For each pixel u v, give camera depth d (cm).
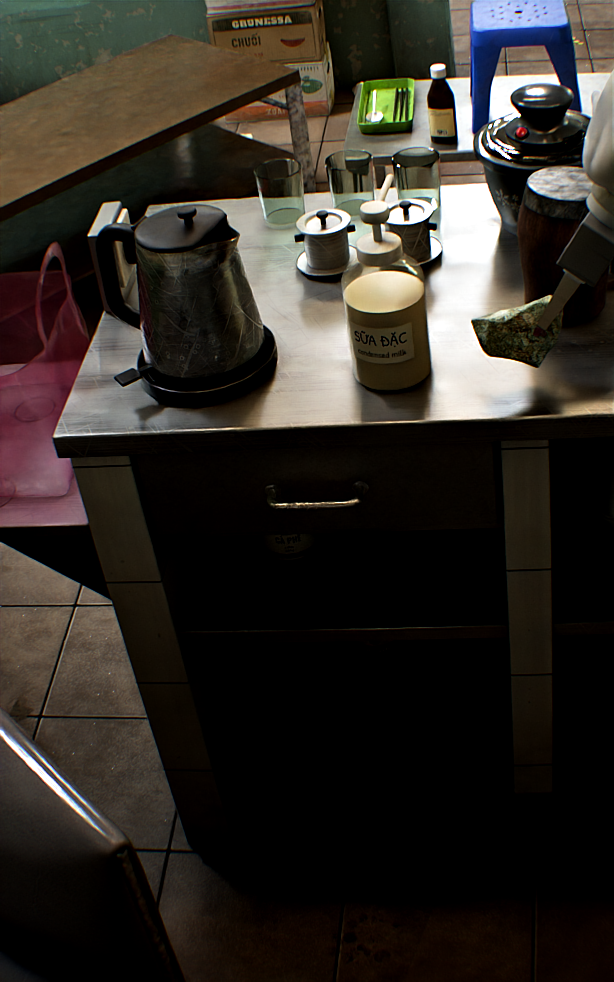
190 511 178.0
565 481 209.6
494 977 196.3
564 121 187.7
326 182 410.2
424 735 220.1
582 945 198.5
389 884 212.7
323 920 208.8
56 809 141.3
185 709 202.4
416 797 215.6
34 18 459.8
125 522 180.5
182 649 195.8
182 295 165.0
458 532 203.6
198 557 206.5
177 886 217.4
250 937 207.8
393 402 167.6
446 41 446.7
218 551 207.0
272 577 200.9
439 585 195.1
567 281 156.3
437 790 210.8
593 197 150.6
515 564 178.8
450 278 189.1
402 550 202.0
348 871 215.9
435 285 188.1
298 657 237.8
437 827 220.0
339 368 174.9
